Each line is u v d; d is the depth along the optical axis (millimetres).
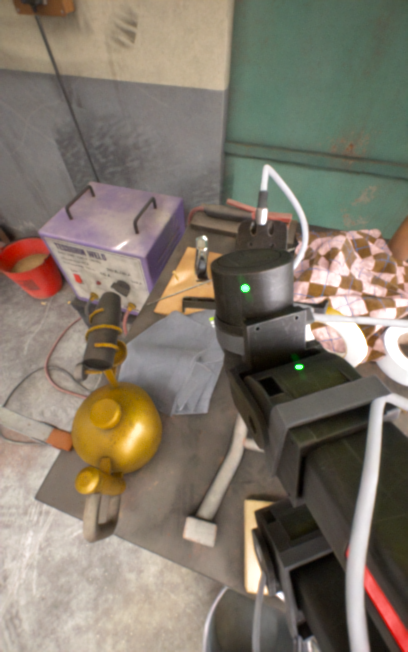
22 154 1118
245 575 328
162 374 462
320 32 633
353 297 495
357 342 403
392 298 493
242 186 985
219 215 703
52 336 1401
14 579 875
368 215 925
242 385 186
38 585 866
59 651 786
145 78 770
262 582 247
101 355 302
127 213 903
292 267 191
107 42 732
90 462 334
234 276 182
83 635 804
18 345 1372
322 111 746
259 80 736
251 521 352
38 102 924
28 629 811
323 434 131
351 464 122
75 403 1201
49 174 1156
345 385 143
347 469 120
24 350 1356
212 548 350
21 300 1541
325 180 881
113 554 908
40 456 1080
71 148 1023
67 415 1171
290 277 190
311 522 245
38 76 857
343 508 111
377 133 746
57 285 1542
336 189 892
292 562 209
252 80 741
